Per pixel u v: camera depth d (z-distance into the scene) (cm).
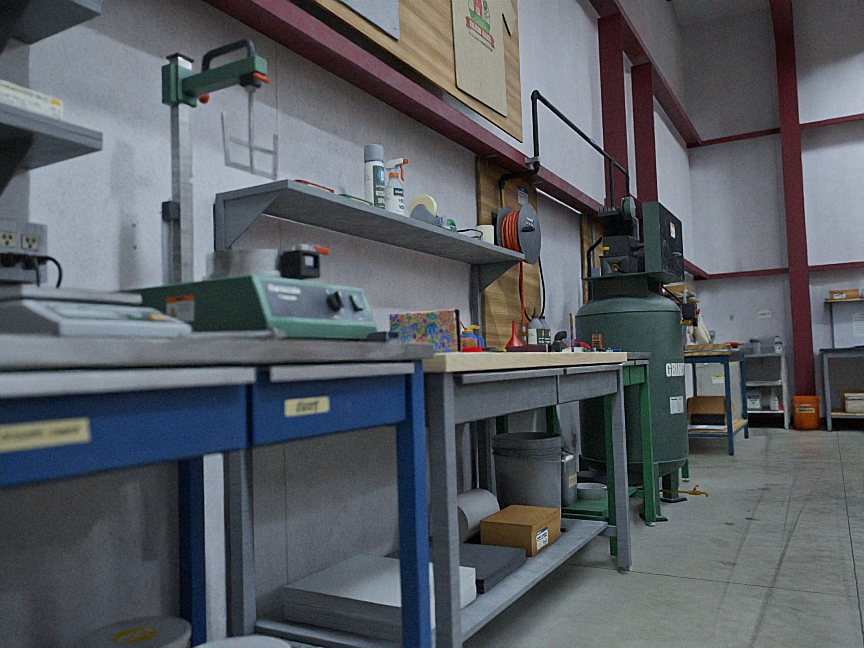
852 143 827.9
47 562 145.9
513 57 333.8
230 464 187.2
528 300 384.2
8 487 73.3
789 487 453.9
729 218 891.9
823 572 277.5
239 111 202.1
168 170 178.8
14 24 130.2
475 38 294.3
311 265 138.5
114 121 165.7
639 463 380.7
